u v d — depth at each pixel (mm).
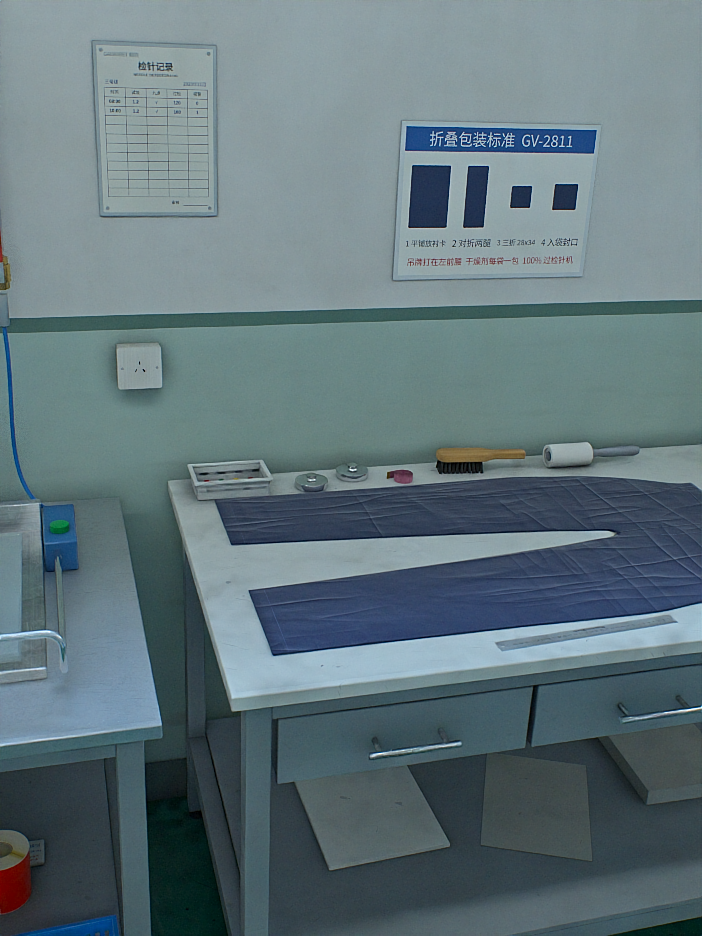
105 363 2156
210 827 2175
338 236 2187
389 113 2120
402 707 1675
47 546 1907
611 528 2128
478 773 2350
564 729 1785
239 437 2296
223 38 1984
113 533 2083
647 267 2409
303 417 2319
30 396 2140
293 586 1854
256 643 1687
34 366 2120
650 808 2269
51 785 2252
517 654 1691
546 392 2461
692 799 2302
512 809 2245
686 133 2310
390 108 2117
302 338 2250
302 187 2129
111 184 2024
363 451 2390
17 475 2195
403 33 2069
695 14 2214
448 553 2002
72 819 2161
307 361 2272
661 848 2160
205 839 2477
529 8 2117
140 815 1615
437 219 2226
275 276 2183
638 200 2340
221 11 1966
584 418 2516
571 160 2257
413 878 2054
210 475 2253
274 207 2129
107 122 1981
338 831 2149
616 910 2002
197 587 1866
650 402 2549
